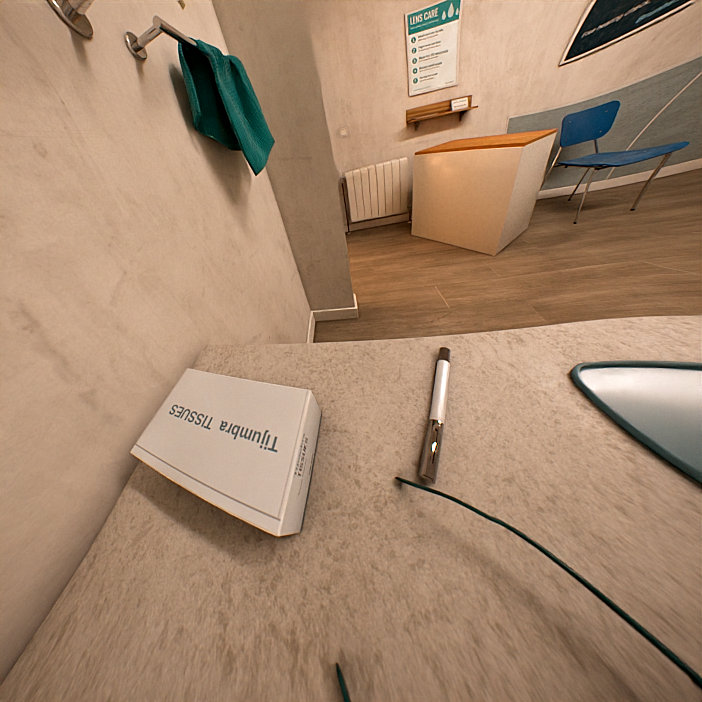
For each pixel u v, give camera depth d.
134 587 0.121
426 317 1.111
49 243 0.174
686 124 1.302
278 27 0.542
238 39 0.575
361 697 0.080
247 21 0.541
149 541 0.142
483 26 1.192
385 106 1.661
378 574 0.103
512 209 1.167
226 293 0.466
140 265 0.272
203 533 0.142
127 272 0.253
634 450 0.109
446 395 0.174
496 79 1.354
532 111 1.410
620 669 0.076
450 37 1.263
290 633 0.093
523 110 1.426
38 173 0.165
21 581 0.124
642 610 0.081
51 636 0.117
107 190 0.235
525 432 0.135
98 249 0.220
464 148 1.206
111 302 0.229
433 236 1.735
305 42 0.558
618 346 0.154
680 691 0.075
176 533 0.145
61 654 0.111
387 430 0.175
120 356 0.230
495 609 0.085
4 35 0.147
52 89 0.174
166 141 0.335
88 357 0.196
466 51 1.297
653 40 1.129
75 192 0.199
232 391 0.194
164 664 0.097
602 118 1.216
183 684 0.092
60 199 0.184
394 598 0.094
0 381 0.128
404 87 1.544
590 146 1.444
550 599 0.084
